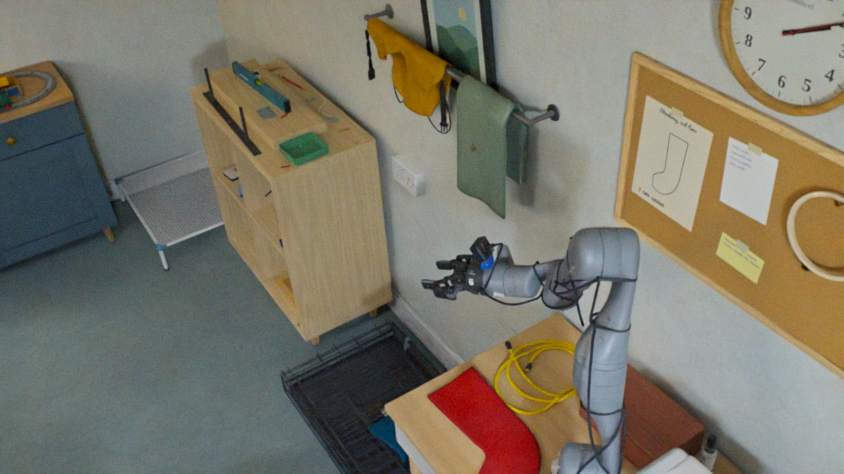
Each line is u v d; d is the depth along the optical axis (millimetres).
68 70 3658
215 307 3428
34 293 3562
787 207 1451
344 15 2724
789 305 1536
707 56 1485
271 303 3428
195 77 4007
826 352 1503
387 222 3104
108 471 2818
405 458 2628
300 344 3235
